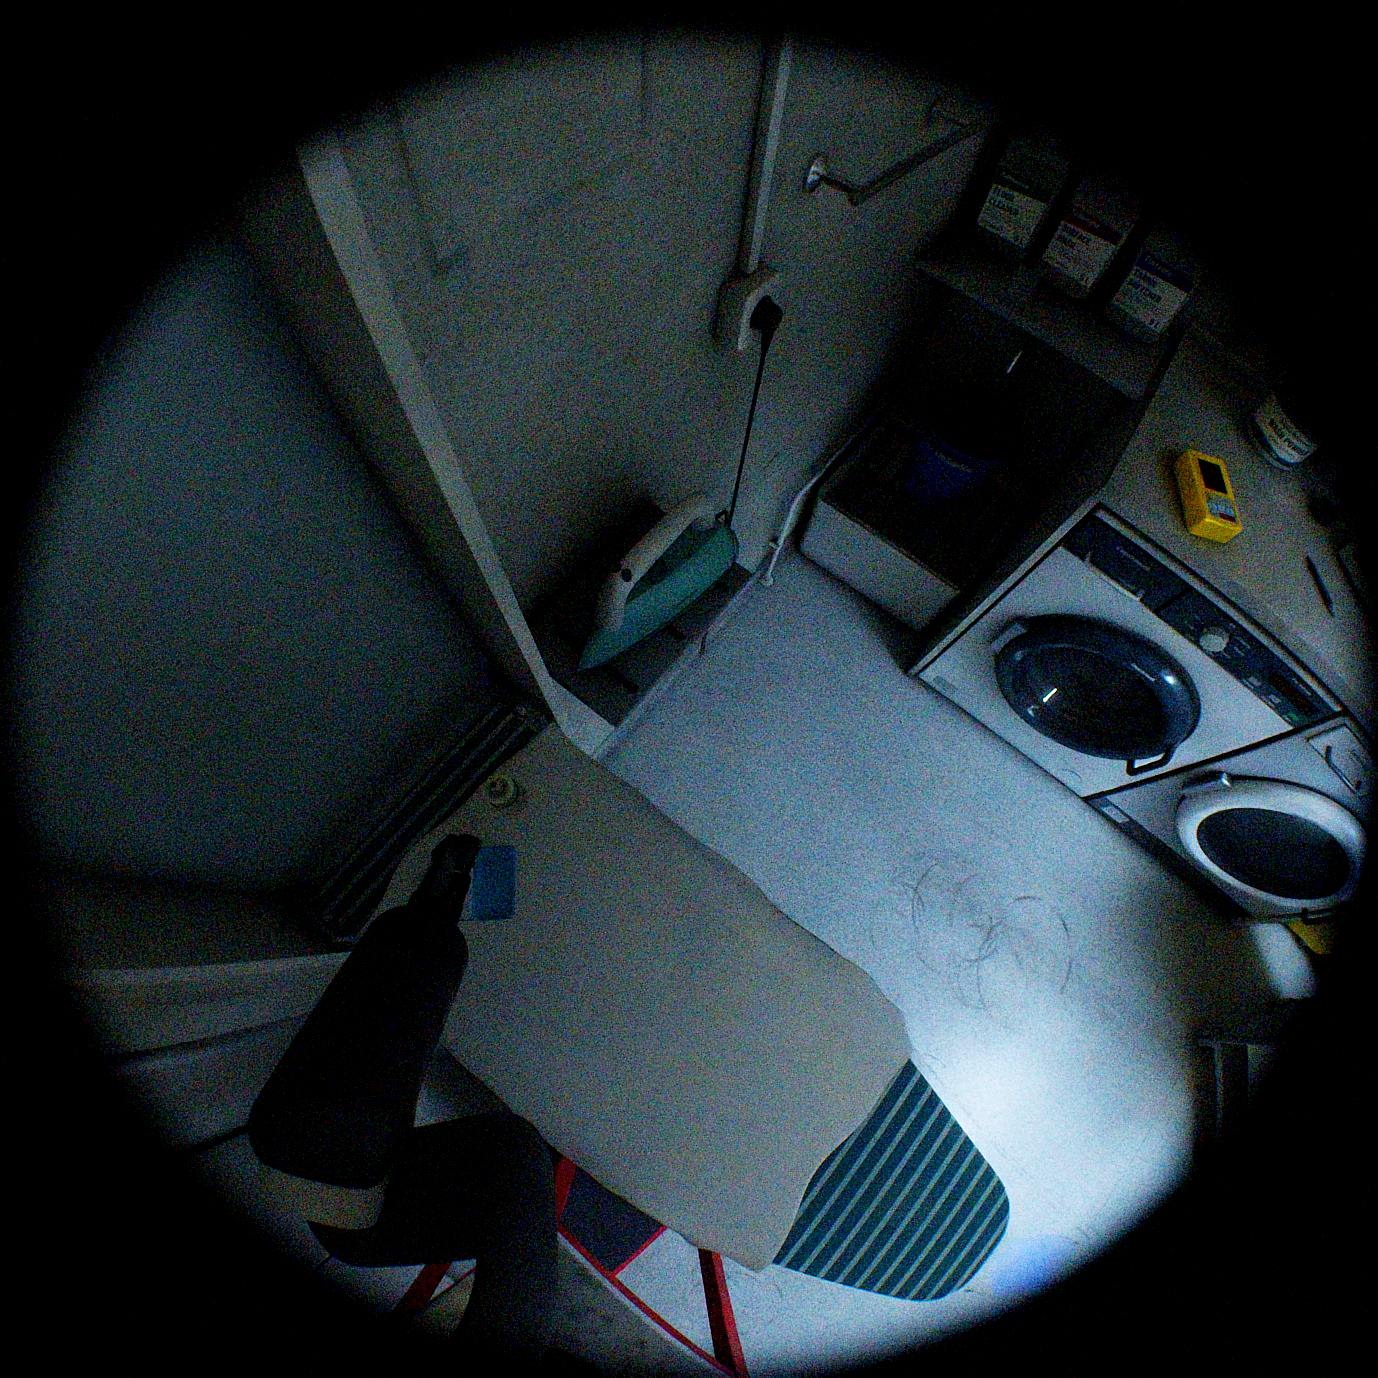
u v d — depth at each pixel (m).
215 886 0.581
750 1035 0.667
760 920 0.706
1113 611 1.138
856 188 0.621
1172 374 1.034
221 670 0.431
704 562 0.791
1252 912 1.484
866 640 1.827
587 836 0.731
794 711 1.738
